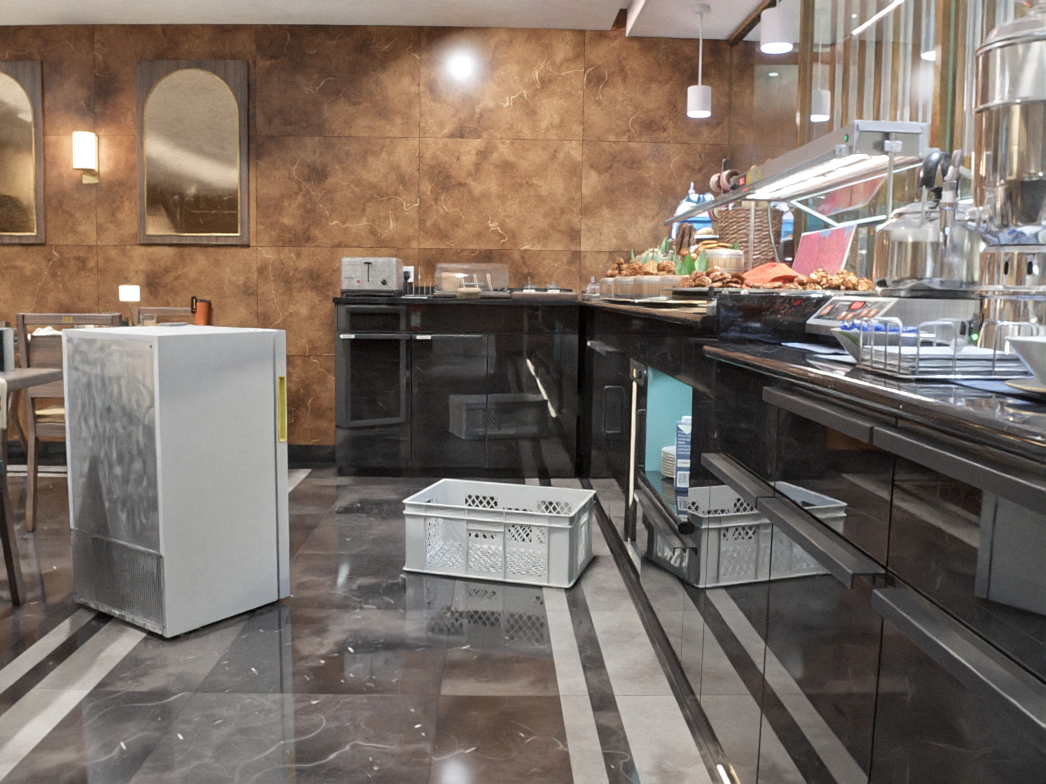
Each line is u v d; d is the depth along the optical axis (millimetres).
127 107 4907
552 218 5046
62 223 4966
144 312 4677
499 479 4764
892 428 1044
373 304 4649
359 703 2156
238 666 2350
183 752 1899
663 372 2555
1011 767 804
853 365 1396
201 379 2523
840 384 1175
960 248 1627
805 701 1357
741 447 1741
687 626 2194
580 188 5032
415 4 4532
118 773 1804
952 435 931
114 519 2585
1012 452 780
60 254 4985
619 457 3421
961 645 881
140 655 2400
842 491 1230
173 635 2502
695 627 2108
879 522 1108
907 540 1031
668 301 2925
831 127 3916
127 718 2041
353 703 2155
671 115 5001
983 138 1381
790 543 1444
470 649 2499
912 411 964
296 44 4897
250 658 2403
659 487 2618
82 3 4484
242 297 5044
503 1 4469
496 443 4749
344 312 4649
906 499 1035
